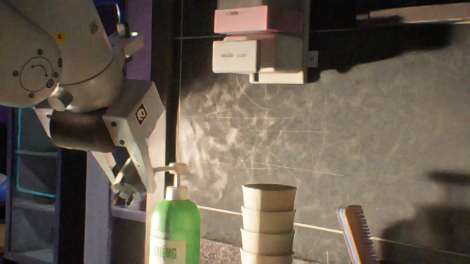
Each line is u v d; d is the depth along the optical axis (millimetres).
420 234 971
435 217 956
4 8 577
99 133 738
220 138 1217
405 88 982
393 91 995
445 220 947
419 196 971
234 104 1194
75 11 674
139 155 805
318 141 1080
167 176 1300
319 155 1079
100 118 737
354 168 1038
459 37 931
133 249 3707
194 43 1256
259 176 1159
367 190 1024
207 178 1239
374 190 1017
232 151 1199
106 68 725
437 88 952
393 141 996
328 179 1069
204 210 1245
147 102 759
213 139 1228
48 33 675
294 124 1110
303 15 1080
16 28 586
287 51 1048
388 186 1002
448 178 943
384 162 1005
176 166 1043
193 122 1260
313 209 1088
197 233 1043
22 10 662
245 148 1179
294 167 1111
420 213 971
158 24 1300
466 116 926
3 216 4767
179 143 1285
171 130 1299
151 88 763
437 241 955
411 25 976
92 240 3691
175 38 1288
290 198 943
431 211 960
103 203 3627
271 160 1142
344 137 1049
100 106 742
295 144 1109
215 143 1225
